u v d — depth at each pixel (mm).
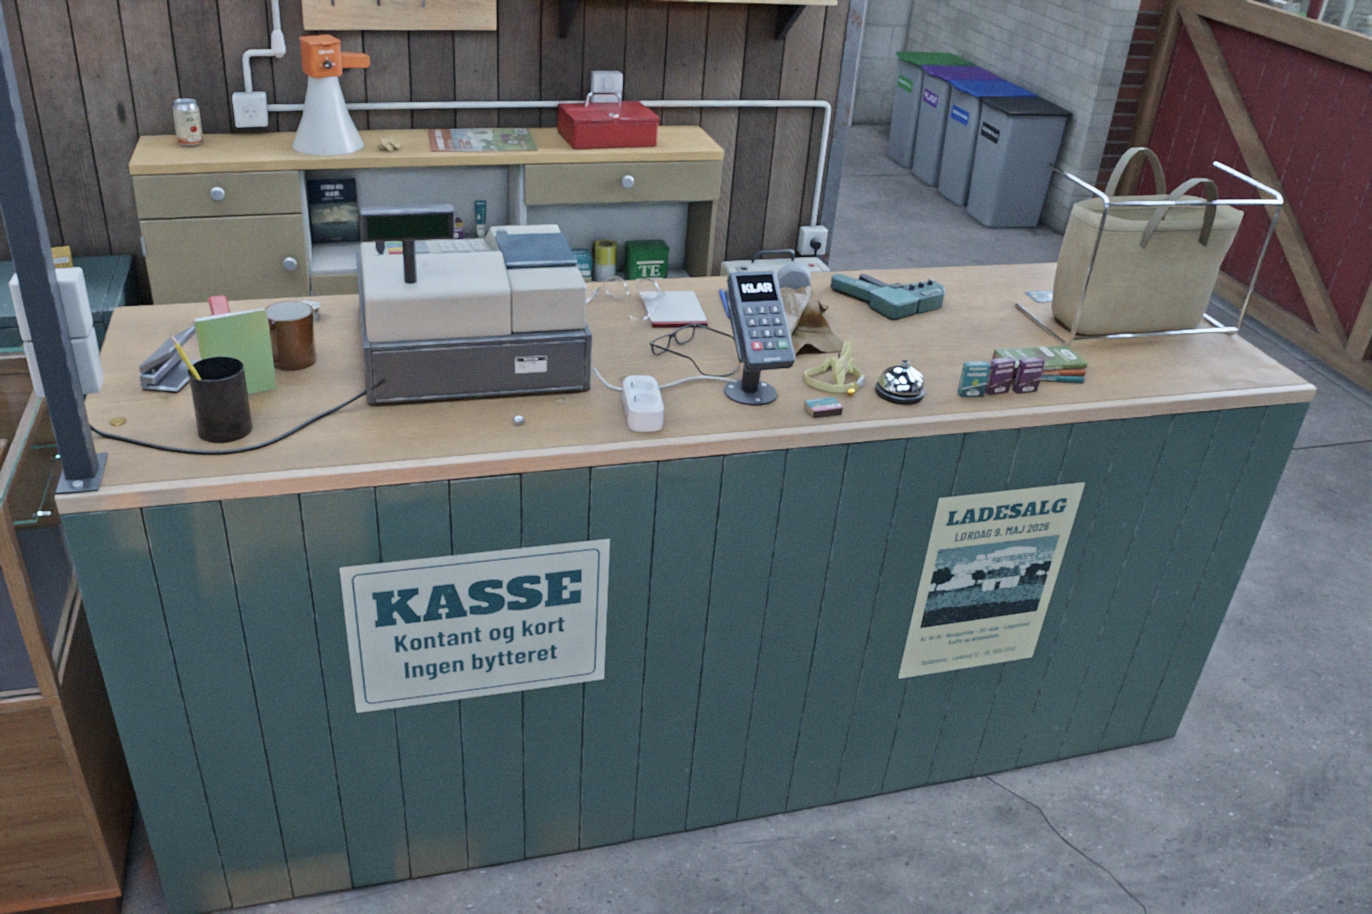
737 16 3350
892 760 2348
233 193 2959
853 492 1932
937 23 6483
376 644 1818
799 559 1979
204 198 2944
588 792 2140
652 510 1832
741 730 2168
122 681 1721
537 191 3192
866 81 6923
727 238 3730
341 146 3016
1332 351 4395
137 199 2897
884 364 2065
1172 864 2289
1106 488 2103
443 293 1752
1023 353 2072
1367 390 4305
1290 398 2115
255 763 1879
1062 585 2209
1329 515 3497
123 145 3058
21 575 1584
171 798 1868
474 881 2144
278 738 1865
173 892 1982
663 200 3312
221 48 3005
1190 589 2332
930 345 2150
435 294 1749
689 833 2281
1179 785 2479
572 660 1952
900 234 5382
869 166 6295
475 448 1719
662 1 3266
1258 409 2109
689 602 1959
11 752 1735
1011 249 5325
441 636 1846
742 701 2126
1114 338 2199
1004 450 1980
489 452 1714
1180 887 2240
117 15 2887
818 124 3602
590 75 3321
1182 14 5002
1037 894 2206
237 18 2974
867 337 2159
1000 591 2165
